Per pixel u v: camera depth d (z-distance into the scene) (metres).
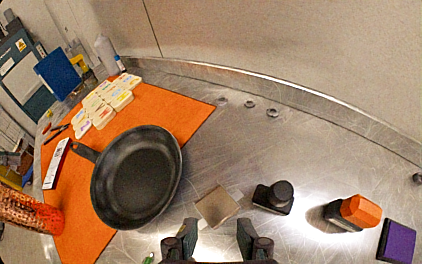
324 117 0.272
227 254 0.158
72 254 0.138
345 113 0.232
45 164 0.292
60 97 0.571
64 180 0.249
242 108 0.326
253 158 0.247
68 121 0.422
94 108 0.395
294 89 0.273
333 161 0.218
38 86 1.169
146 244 0.170
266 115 0.304
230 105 0.336
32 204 0.117
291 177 0.216
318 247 0.141
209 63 0.361
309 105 0.277
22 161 1.068
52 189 0.227
